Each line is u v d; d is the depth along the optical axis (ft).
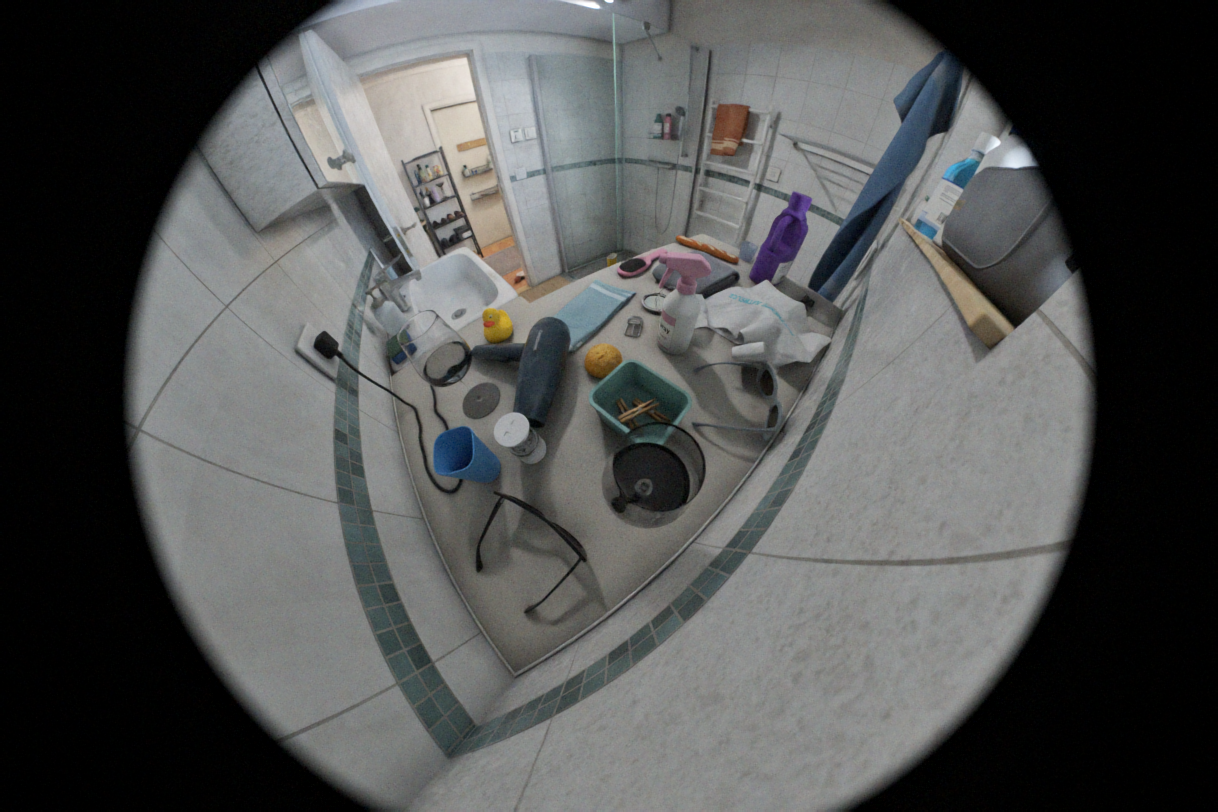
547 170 4.578
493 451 1.191
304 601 0.215
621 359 1.419
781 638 0.190
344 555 0.425
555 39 2.000
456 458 0.995
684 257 1.008
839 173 2.258
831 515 0.322
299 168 0.361
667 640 0.376
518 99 2.871
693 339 1.589
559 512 1.024
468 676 0.448
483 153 6.307
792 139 2.237
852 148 1.789
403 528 0.783
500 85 2.439
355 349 1.159
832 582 0.203
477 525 0.979
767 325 1.339
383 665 0.268
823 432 0.635
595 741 0.166
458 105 4.312
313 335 0.726
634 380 1.346
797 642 0.165
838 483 0.374
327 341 0.755
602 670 0.390
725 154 3.398
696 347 1.547
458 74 3.327
